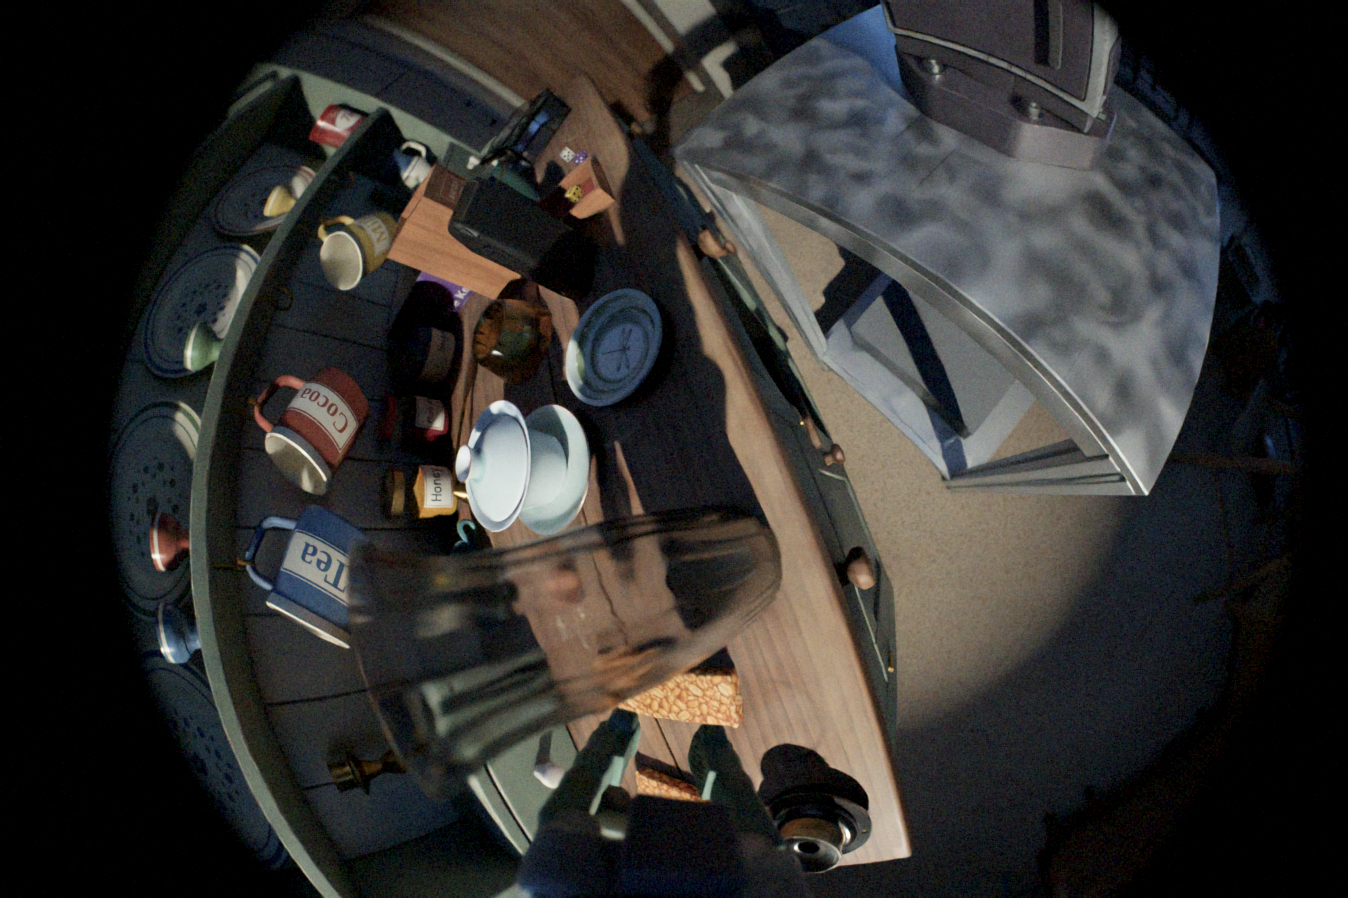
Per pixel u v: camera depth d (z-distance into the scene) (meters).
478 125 0.844
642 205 0.298
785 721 0.206
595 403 0.265
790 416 0.476
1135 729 0.381
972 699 0.768
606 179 0.326
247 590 0.150
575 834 0.068
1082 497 0.680
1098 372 0.142
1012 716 0.688
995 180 0.170
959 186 0.185
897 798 0.162
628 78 1.254
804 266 1.120
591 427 0.298
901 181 0.207
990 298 0.181
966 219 0.185
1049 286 0.158
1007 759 0.653
